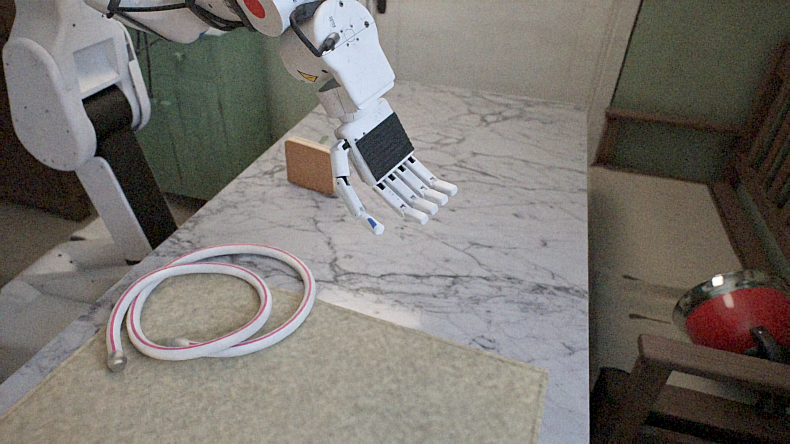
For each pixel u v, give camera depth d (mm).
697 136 1758
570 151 1256
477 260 897
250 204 1022
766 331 904
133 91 1112
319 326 753
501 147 1263
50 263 1406
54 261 1415
